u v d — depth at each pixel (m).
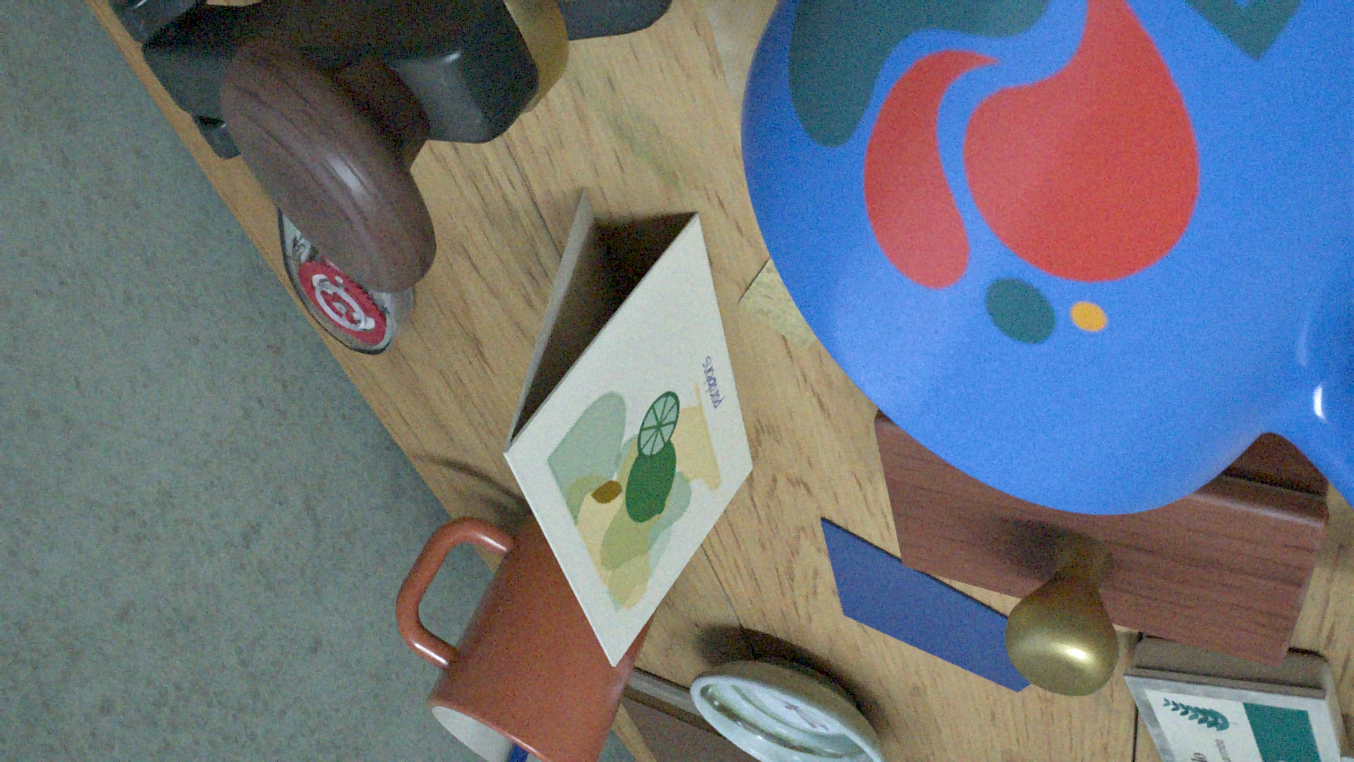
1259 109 0.090
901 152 0.115
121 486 0.387
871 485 0.328
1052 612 0.233
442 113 0.180
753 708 0.497
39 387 0.354
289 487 0.459
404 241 0.171
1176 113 0.093
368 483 0.501
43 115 0.342
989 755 0.442
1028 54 0.100
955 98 0.108
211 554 0.427
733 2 0.216
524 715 0.400
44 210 0.347
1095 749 0.393
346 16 0.194
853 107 0.120
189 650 0.422
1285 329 0.108
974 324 0.118
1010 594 0.283
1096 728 0.379
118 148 0.369
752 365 0.311
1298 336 0.110
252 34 0.210
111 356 0.377
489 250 0.331
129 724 0.400
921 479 0.262
